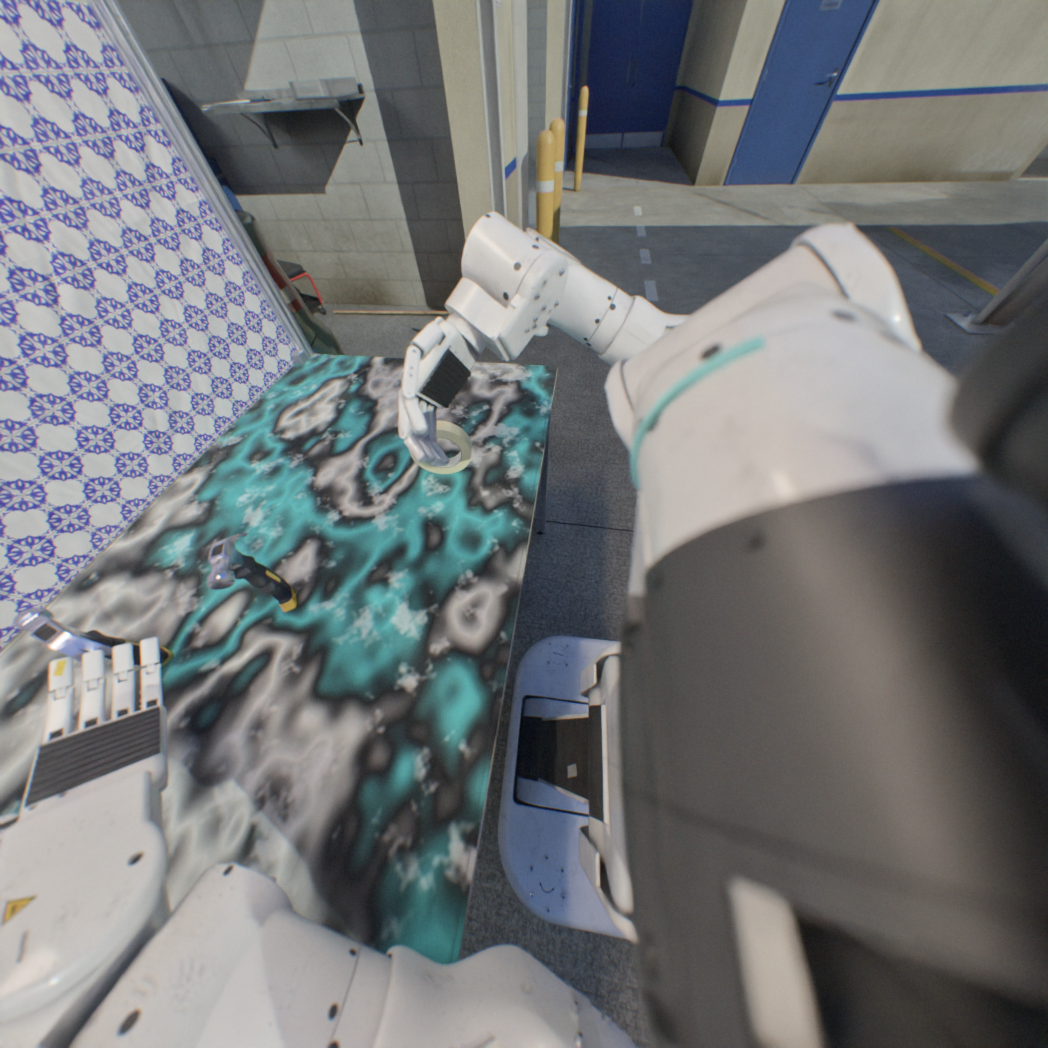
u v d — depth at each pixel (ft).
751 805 0.189
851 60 13.532
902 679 0.167
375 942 1.022
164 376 2.125
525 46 6.914
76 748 0.960
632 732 0.338
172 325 2.138
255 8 6.038
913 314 8.368
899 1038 0.348
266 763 1.301
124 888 0.679
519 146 8.089
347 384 2.866
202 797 1.247
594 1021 0.797
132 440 2.003
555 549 4.780
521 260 1.078
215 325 2.390
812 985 0.393
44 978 0.573
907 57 13.297
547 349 8.095
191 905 0.725
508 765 2.356
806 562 0.217
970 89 13.632
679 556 0.303
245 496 2.142
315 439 2.449
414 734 1.337
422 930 1.032
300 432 2.505
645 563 0.408
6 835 0.705
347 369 3.011
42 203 1.581
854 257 0.477
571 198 16.736
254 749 1.329
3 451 1.548
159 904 0.752
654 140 24.344
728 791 0.203
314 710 1.402
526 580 4.513
